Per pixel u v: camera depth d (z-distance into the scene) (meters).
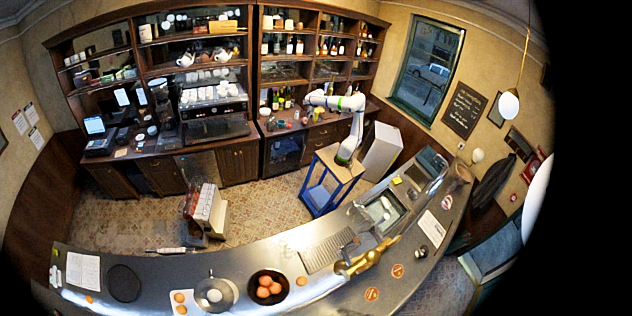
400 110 2.063
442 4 0.989
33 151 0.758
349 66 2.149
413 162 1.406
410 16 1.541
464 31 0.871
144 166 1.519
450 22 0.979
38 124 0.928
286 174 2.426
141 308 0.342
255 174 2.181
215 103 1.539
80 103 1.298
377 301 0.342
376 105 2.536
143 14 1.063
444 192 0.801
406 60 1.872
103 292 0.303
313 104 1.520
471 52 0.816
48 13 0.606
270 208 1.941
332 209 1.761
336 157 1.429
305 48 1.977
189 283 0.597
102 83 1.230
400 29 1.764
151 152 1.488
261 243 0.889
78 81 1.106
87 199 1.502
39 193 0.668
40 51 0.739
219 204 1.574
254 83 1.938
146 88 1.436
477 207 0.642
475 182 0.775
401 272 0.434
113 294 0.332
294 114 2.197
